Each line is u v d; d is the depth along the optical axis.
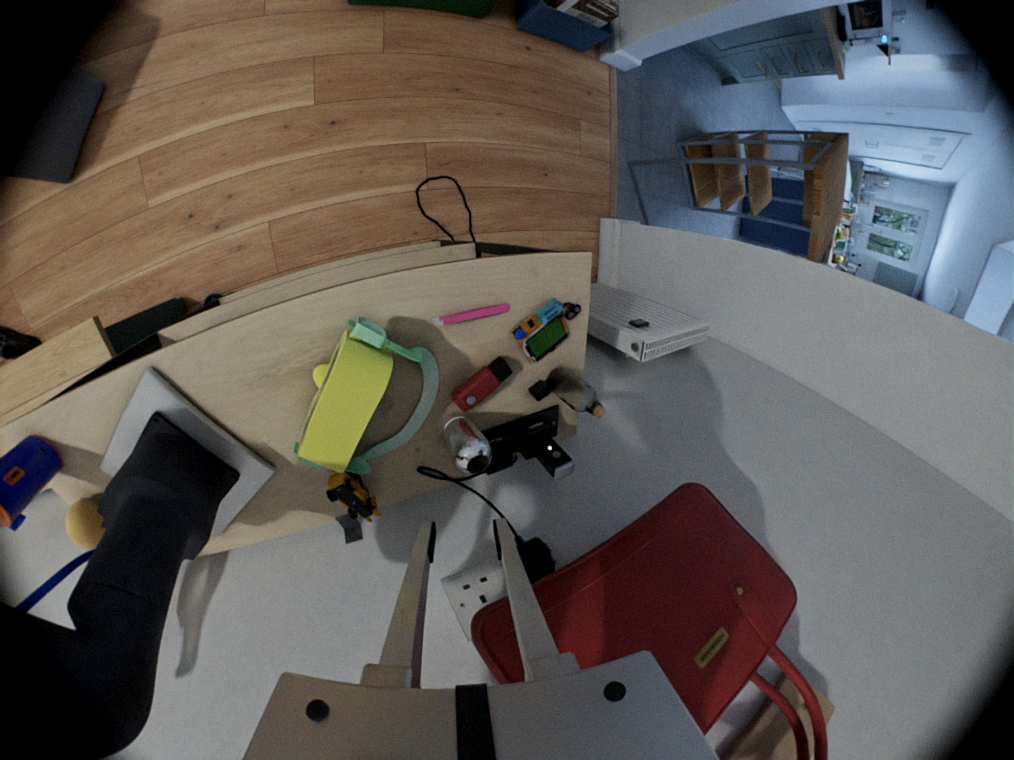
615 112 1.005
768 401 0.618
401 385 0.314
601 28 0.618
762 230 1.804
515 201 1.073
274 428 0.249
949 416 0.252
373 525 0.374
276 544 0.312
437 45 0.568
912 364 0.341
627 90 0.955
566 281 0.357
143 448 0.130
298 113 0.506
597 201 1.245
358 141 0.670
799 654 0.158
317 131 0.577
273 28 0.281
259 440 0.243
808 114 1.400
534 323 0.358
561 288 0.359
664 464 0.474
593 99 0.931
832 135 0.599
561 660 0.071
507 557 0.138
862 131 1.125
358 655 0.209
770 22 0.423
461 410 0.350
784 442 0.481
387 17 0.428
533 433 0.410
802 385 0.683
